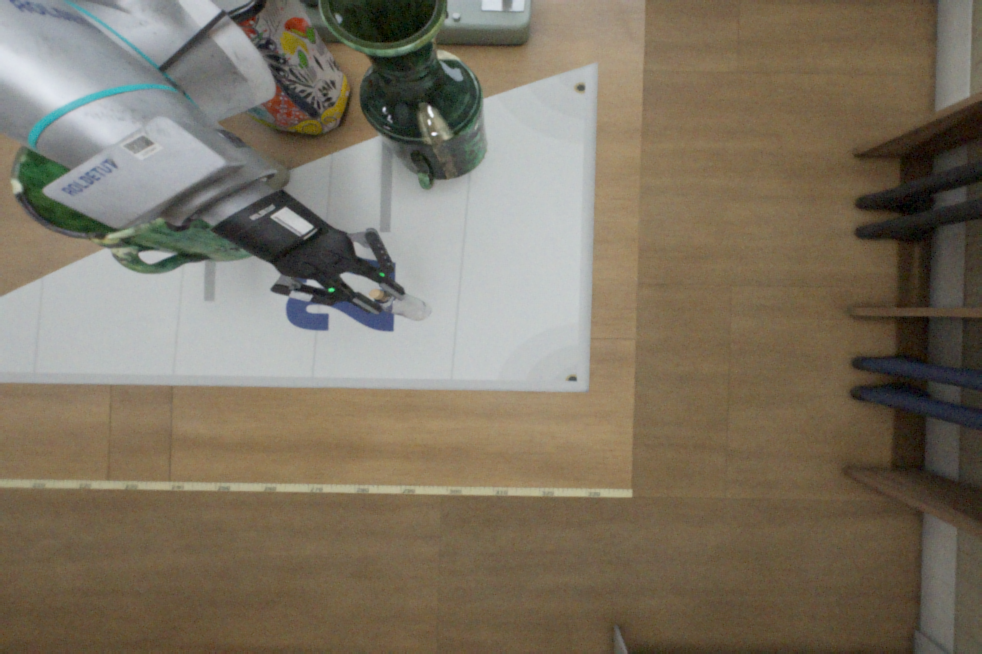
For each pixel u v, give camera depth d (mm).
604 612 1247
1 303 626
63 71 153
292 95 514
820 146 1247
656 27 1247
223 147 192
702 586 1247
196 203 201
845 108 1247
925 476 1183
